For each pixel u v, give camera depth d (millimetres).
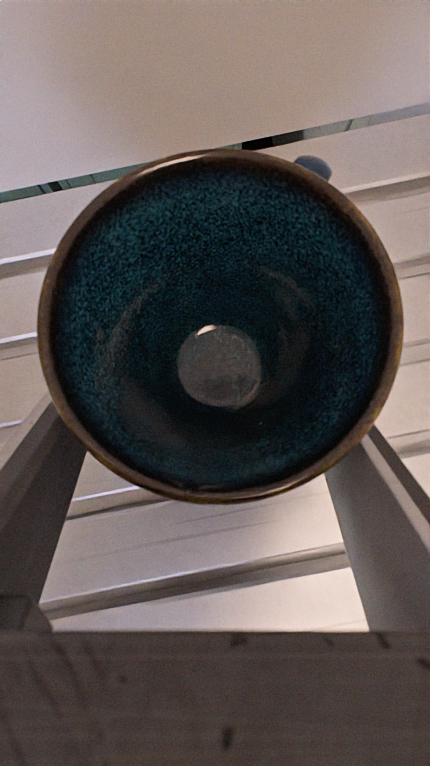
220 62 127
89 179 772
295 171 81
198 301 137
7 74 118
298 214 91
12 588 59
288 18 118
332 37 126
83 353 92
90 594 156
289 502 146
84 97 130
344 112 160
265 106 149
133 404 108
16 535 60
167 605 143
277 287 119
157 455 89
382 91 153
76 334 90
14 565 60
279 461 84
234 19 115
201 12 111
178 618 142
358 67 140
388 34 129
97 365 98
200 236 107
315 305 108
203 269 121
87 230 84
